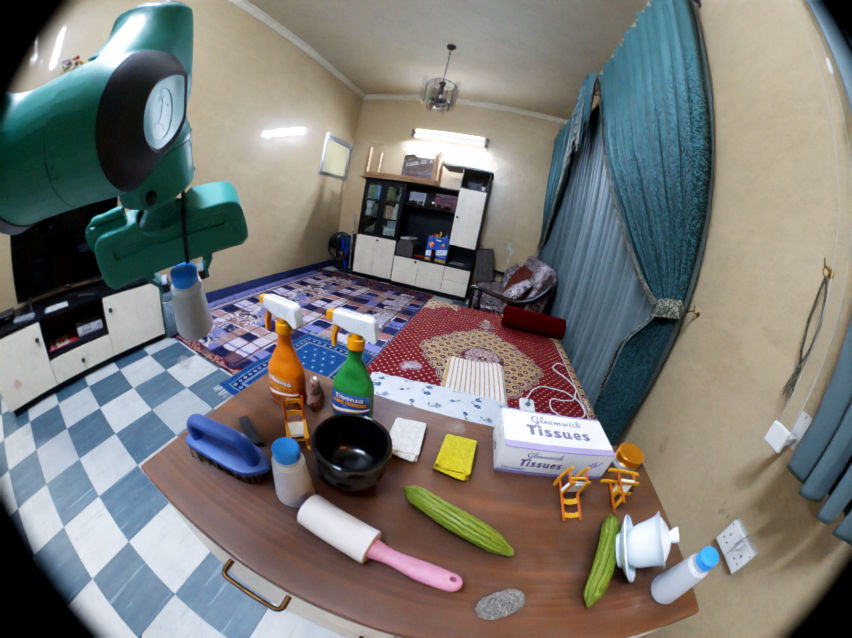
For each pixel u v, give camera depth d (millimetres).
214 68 1376
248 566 177
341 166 4221
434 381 1293
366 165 3906
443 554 276
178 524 494
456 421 572
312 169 3515
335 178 4167
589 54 1784
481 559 273
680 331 900
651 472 787
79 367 672
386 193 4017
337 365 1937
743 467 369
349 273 4514
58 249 520
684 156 718
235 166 2196
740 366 523
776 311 405
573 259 2471
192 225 216
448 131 4005
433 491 385
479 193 3741
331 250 4710
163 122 87
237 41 1413
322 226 4229
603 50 1632
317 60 2592
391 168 4322
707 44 510
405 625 166
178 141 139
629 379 1040
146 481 556
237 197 246
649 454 851
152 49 53
